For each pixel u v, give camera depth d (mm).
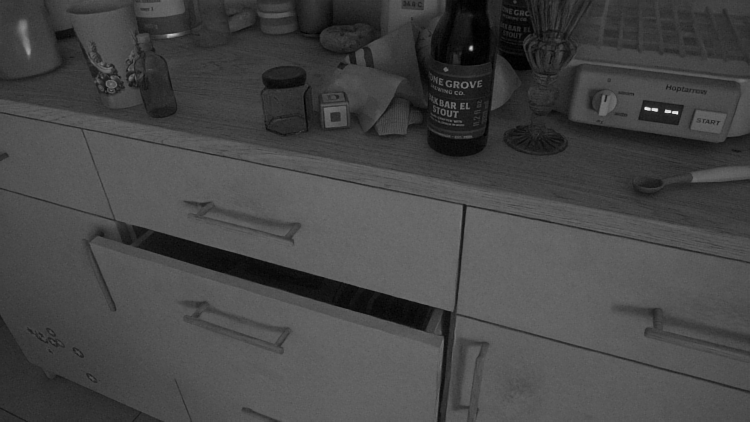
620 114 574
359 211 602
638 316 531
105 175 757
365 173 564
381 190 573
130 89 695
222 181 665
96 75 679
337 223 626
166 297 767
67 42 964
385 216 591
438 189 539
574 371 606
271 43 910
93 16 628
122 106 703
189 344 816
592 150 572
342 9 981
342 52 852
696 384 548
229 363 799
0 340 1501
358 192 588
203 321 697
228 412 1019
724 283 475
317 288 1025
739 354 466
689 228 457
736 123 558
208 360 820
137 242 825
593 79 572
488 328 623
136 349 902
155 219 766
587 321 560
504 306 594
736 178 506
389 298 972
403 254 612
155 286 762
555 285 551
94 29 637
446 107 535
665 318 520
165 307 784
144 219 777
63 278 988
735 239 445
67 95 751
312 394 753
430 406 659
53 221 887
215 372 833
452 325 673
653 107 559
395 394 674
